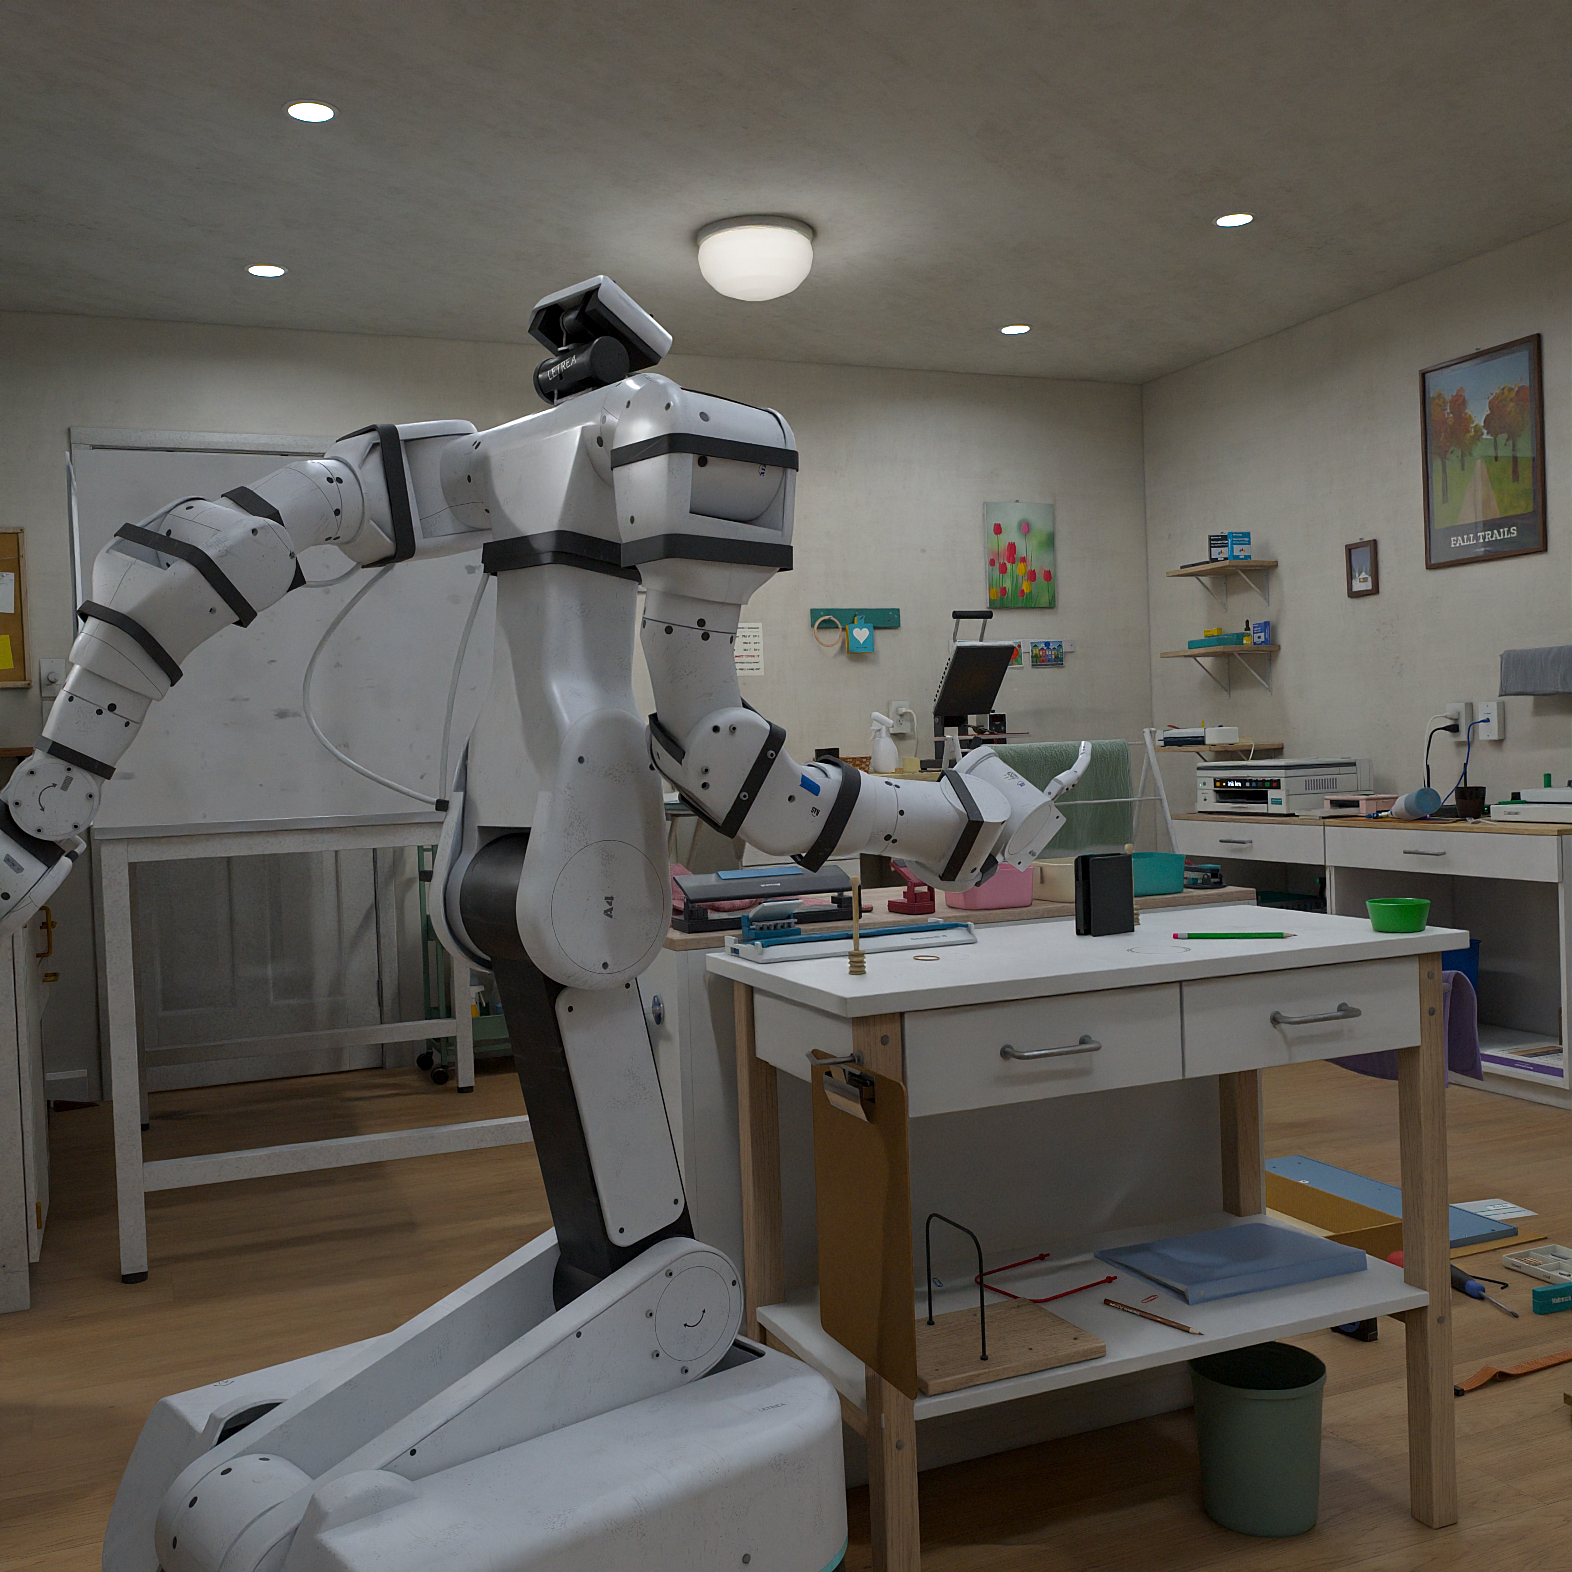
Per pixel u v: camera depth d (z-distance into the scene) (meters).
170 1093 4.862
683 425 1.322
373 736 3.187
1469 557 4.761
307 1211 3.511
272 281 4.504
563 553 1.488
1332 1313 1.868
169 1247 3.284
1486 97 3.516
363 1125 4.329
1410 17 3.104
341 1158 3.204
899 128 3.563
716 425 1.348
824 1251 1.737
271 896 4.997
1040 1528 1.974
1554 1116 3.925
